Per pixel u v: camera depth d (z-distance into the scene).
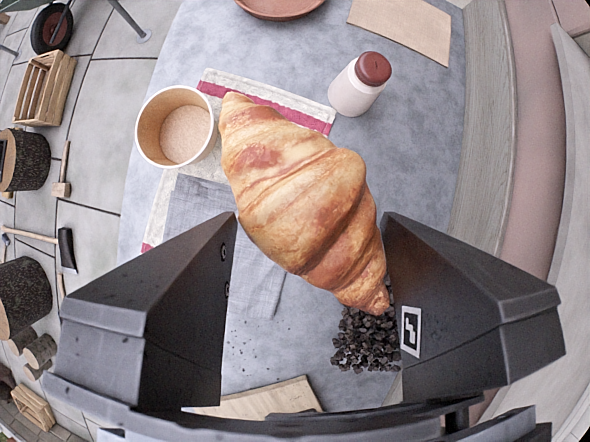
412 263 0.096
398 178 0.368
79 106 1.110
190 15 0.326
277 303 0.377
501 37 0.248
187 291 0.069
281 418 0.070
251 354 0.384
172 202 0.349
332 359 0.362
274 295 0.364
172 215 0.351
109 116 1.133
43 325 1.222
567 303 0.152
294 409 0.381
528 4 0.178
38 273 1.127
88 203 1.171
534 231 0.212
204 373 0.077
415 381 0.081
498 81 0.271
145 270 0.065
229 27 0.333
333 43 0.343
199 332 0.076
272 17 0.312
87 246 1.193
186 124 0.334
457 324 0.061
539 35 0.178
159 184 0.348
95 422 1.321
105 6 1.040
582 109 0.135
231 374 0.387
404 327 0.098
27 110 0.988
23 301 0.928
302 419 0.069
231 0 0.327
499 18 0.242
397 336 0.346
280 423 0.051
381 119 0.358
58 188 1.094
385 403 0.398
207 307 0.086
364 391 0.404
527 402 0.164
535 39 0.188
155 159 0.298
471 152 0.339
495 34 0.261
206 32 0.331
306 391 0.377
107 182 1.168
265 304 0.366
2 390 1.144
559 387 0.165
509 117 0.255
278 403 0.378
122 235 0.356
